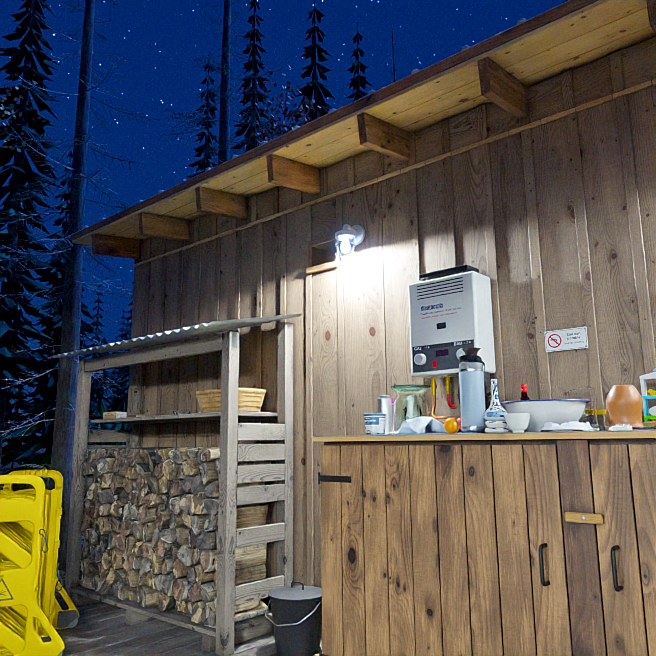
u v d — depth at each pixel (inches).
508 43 89.50
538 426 76.41
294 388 128.82
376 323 116.71
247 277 143.69
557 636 66.04
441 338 99.61
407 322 112.04
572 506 66.75
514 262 99.66
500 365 98.56
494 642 70.49
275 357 133.89
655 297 85.04
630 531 62.70
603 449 65.44
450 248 107.64
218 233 153.36
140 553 130.97
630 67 91.43
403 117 110.63
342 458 88.73
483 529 73.16
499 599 70.84
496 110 105.54
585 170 93.91
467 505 74.92
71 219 202.76
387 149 110.68
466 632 72.87
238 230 147.70
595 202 92.26
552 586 67.06
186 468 123.48
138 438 162.82
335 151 123.89
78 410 152.56
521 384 87.65
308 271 129.03
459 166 109.01
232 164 129.53
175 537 124.61
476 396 79.68
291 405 127.34
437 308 100.83
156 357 133.56
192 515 120.95
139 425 163.54
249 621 116.81
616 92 92.11
